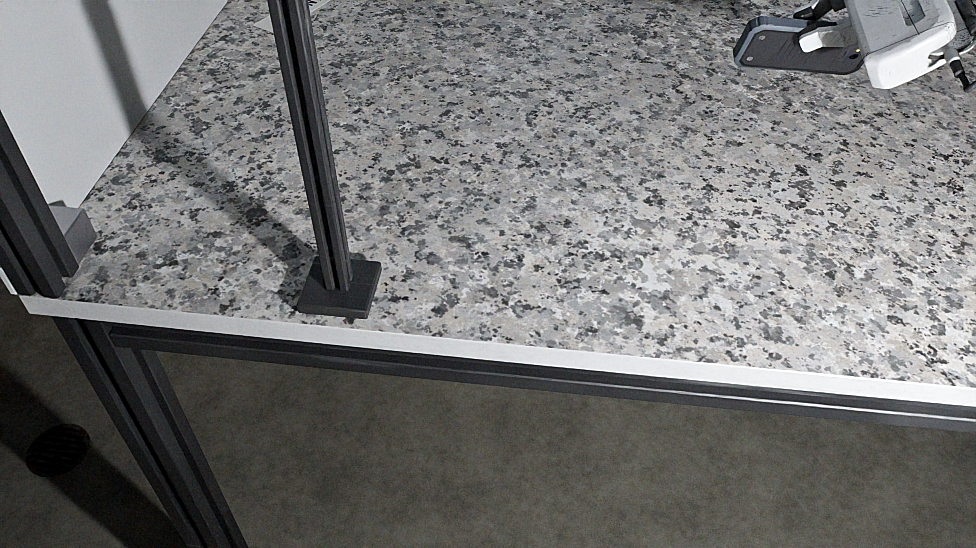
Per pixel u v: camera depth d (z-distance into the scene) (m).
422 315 0.678
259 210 0.770
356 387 1.691
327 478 1.541
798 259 0.728
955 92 0.923
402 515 1.489
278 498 1.511
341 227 0.645
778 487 1.533
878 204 0.783
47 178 0.719
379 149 0.838
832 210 0.776
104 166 0.809
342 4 1.056
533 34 1.005
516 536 1.461
